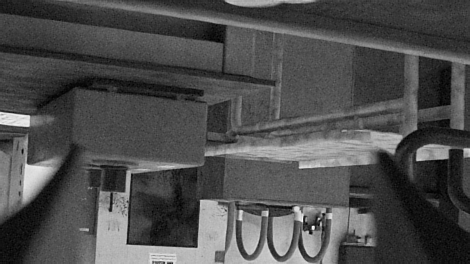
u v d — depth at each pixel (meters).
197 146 1.204
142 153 1.172
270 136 2.197
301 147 1.878
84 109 1.145
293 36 3.376
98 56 1.035
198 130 1.207
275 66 2.210
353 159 2.046
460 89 1.543
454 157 1.529
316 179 3.364
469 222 3.741
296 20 0.355
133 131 1.169
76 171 0.176
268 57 3.325
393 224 0.167
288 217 8.031
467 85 3.798
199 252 6.373
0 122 1.752
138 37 1.057
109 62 1.030
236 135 2.156
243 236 7.835
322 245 7.315
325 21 0.360
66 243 0.168
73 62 1.021
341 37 0.364
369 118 1.795
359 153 1.944
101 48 1.037
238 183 3.232
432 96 3.933
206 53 1.091
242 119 3.260
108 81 1.130
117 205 6.156
